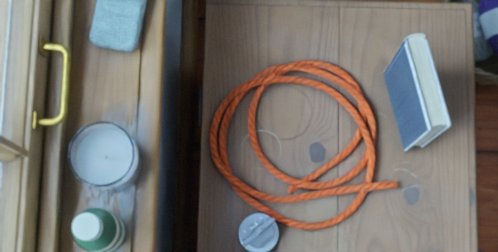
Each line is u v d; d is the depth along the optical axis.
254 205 1.323
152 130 1.133
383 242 1.323
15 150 0.967
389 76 1.325
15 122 1.016
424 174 1.342
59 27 1.103
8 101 1.029
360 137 1.342
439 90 1.163
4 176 1.013
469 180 1.340
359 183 1.340
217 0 1.394
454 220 1.329
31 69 1.035
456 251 1.320
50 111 1.083
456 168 1.343
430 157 1.346
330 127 1.356
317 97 1.364
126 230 1.110
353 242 1.323
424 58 1.174
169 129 1.559
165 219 1.527
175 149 1.680
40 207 1.064
